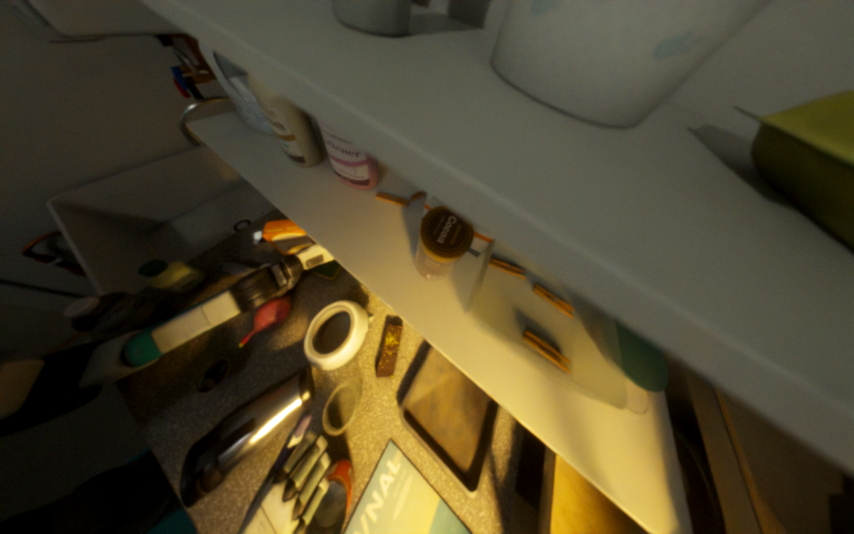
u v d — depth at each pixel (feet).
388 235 1.163
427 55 0.386
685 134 0.427
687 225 0.197
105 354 1.191
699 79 0.609
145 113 2.343
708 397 0.891
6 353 2.468
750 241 0.204
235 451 1.131
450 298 1.011
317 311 1.825
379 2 0.361
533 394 0.832
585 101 0.309
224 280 1.818
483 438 1.528
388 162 0.220
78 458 2.351
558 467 1.331
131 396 1.294
